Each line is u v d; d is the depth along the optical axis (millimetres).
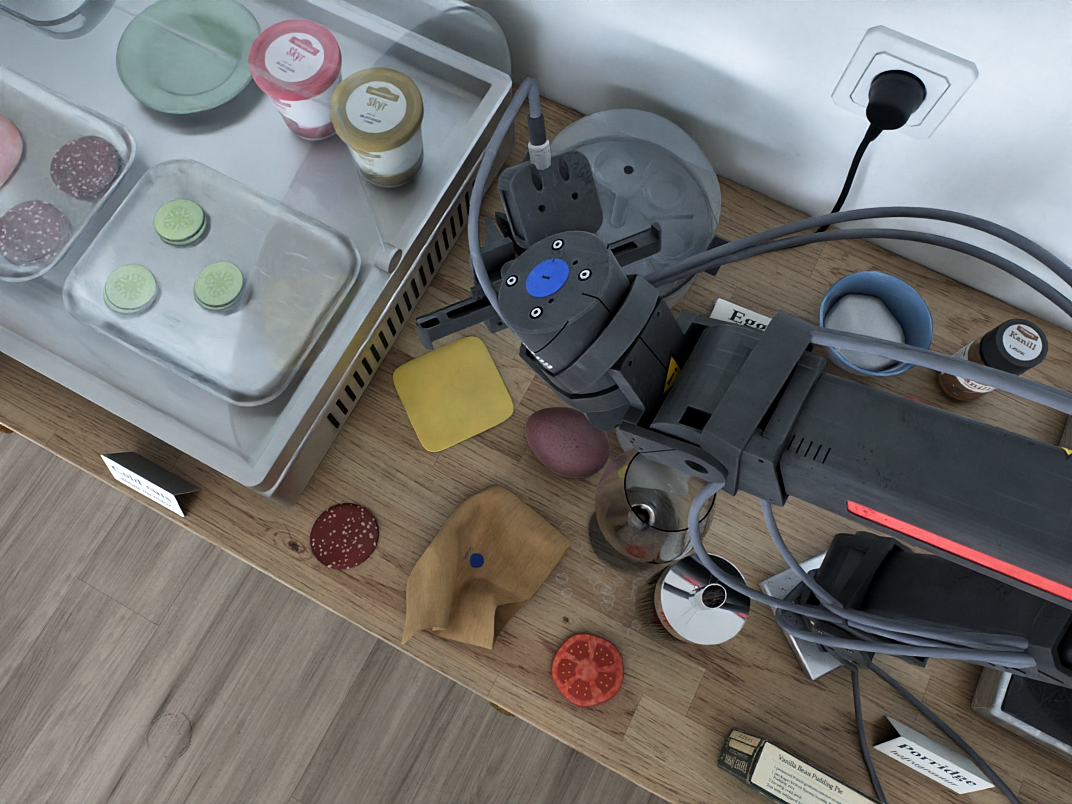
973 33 554
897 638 479
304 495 725
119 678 1527
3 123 731
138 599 1570
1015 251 719
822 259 795
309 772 1480
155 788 1472
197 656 1539
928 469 341
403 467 733
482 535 707
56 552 1596
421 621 631
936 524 334
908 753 643
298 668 1533
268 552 710
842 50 619
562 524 718
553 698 675
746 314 738
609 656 678
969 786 637
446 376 756
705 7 646
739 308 735
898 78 597
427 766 1483
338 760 1486
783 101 695
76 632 1552
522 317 390
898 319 748
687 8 656
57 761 1485
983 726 669
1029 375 760
